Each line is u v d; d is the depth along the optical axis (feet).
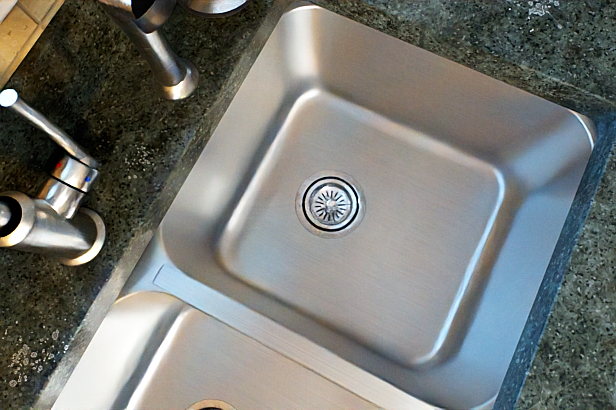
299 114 2.450
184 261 1.746
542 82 1.605
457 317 2.141
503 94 1.794
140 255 1.601
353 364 1.495
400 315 2.184
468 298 2.151
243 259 2.279
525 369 1.356
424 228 2.281
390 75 2.052
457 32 1.621
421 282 2.217
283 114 2.413
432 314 2.178
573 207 1.561
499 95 1.811
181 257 1.740
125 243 1.487
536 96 1.712
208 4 1.591
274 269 2.262
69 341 1.420
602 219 1.440
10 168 1.380
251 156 2.267
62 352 1.413
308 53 2.139
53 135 1.164
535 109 1.784
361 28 1.841
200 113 1.587
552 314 1.378
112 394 1.963
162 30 1.674
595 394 1.321
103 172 1.550
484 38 1.610
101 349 1.673
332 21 1.889
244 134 2.046
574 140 1.735
